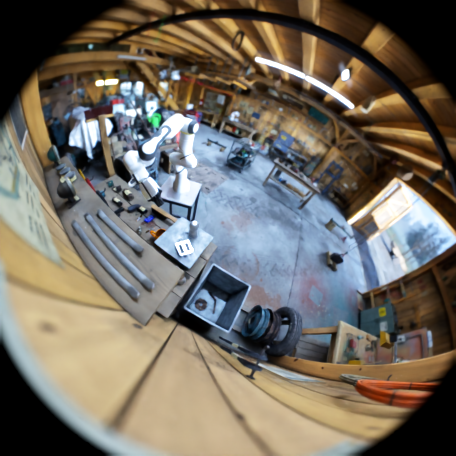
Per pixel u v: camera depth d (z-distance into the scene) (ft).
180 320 4.194
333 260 8.948
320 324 5.810
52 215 0.736
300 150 17.512
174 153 3.119
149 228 3.002
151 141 1.659
